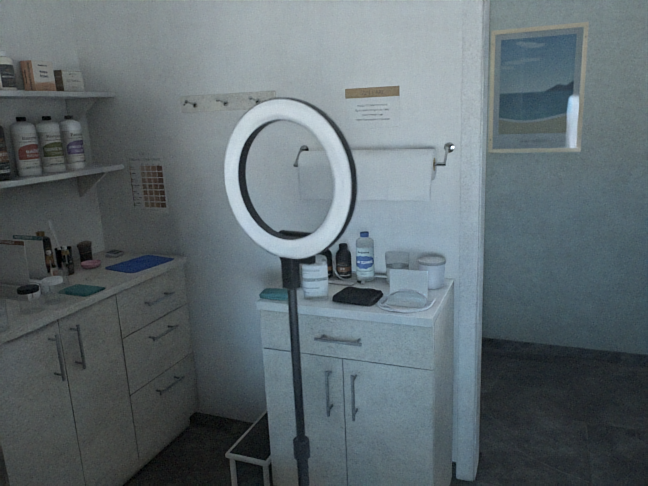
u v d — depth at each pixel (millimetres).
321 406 1965
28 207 2314
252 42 2179
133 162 2532
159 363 2419
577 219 3109
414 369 1794
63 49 2439
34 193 2337
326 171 2027
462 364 2151
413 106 2003
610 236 3066
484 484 2238
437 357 1828
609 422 2625
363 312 1793
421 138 2019
